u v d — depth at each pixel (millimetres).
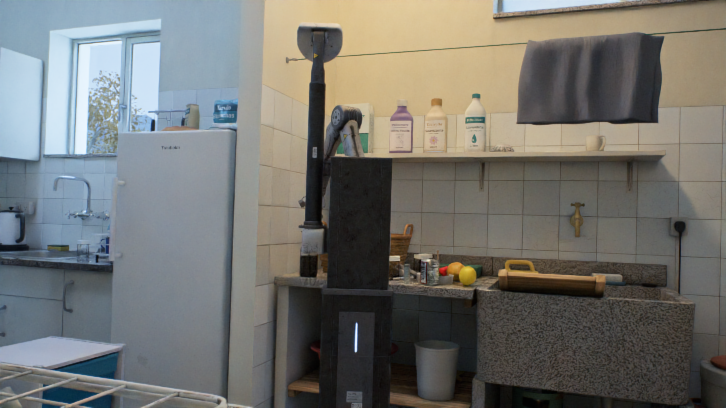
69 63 3493
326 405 1650
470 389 2197
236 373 2085
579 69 1892
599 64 1876
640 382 1755
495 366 1899
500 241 2473
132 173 2339
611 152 2151
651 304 1743
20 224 3108
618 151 2143
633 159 2186
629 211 2308
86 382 700
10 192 3426
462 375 2397
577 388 1815
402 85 2638
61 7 3334
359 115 1945
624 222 2313
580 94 1885
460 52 2553
